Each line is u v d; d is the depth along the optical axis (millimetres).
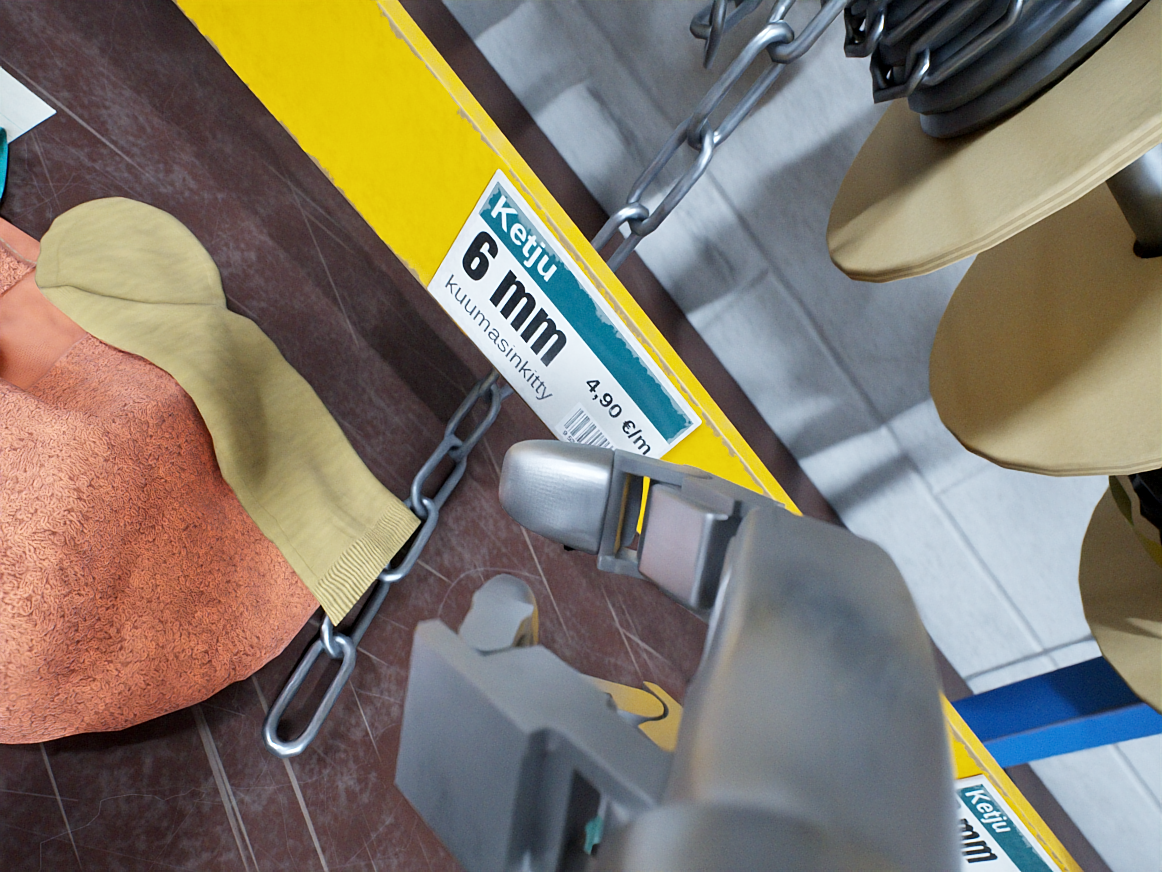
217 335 294
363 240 414
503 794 99
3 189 283
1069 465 275
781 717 79
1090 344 303
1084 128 215
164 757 243
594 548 168
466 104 202
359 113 213
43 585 200
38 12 326
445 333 432
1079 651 745
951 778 78
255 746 264
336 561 301
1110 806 856
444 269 231
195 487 261
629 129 609
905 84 272
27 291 268
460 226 223
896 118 373
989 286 393
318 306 371
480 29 606
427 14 571
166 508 246
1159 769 796
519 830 100
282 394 327
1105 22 230
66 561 206
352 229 411
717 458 238
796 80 541
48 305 270
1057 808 861
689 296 677
